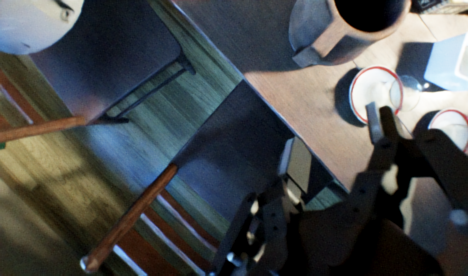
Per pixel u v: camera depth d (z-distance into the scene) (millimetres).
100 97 726
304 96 459
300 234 113
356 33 282
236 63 446
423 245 508
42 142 1161
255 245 147
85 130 1169
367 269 81
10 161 1160
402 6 279
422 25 459
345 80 461
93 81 720
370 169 110
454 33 464
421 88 471
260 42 445
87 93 722
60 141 1167
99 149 1182
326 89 460
